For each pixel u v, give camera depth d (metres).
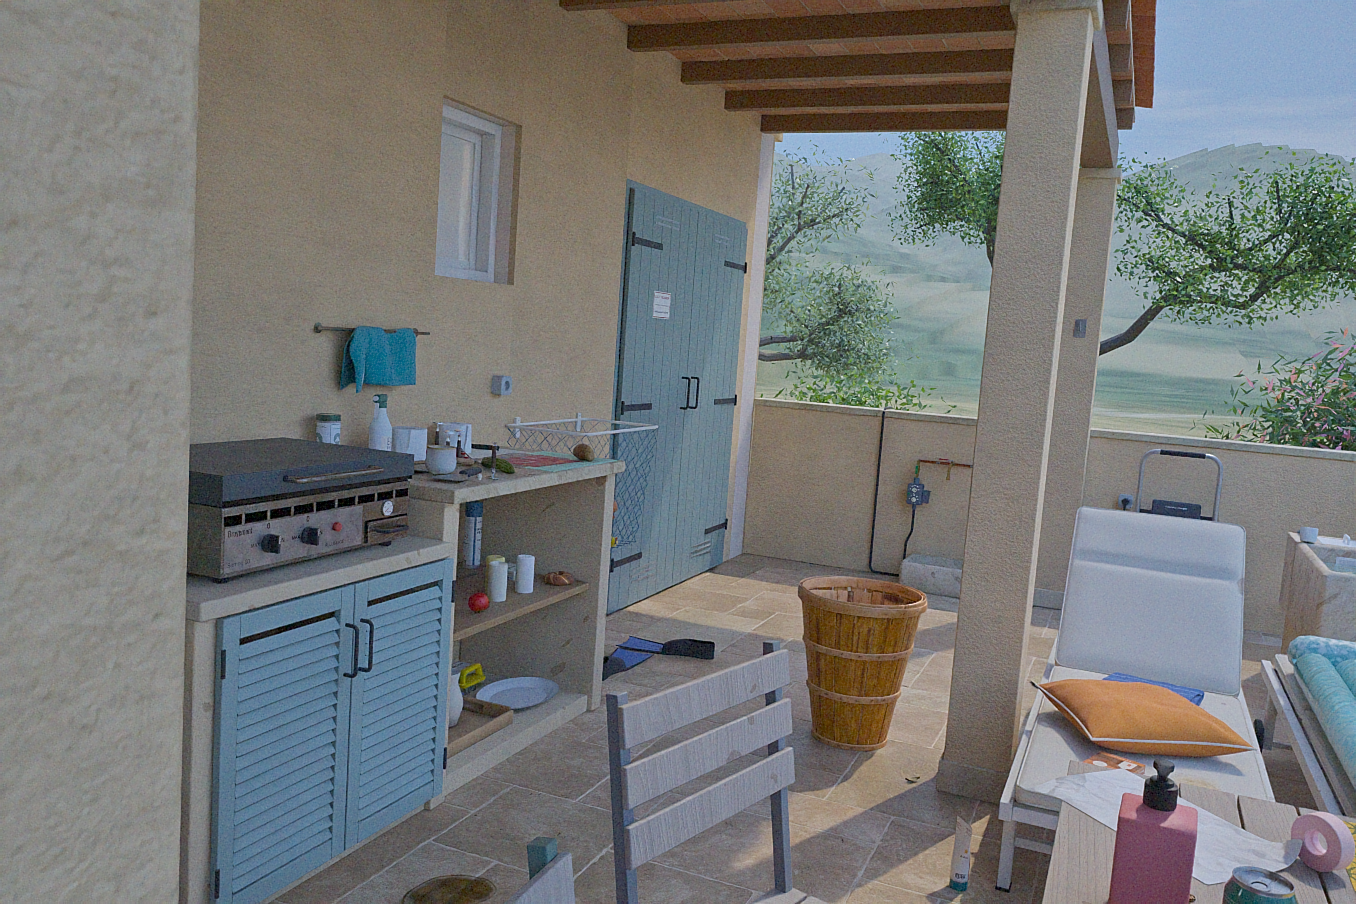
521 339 4.217
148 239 0.293
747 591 5.866
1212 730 2.743
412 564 2.729
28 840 0.279
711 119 5.713
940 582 6.090
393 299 3.482
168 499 0.308
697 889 2.650
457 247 4.037
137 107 0.285
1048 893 1.237
